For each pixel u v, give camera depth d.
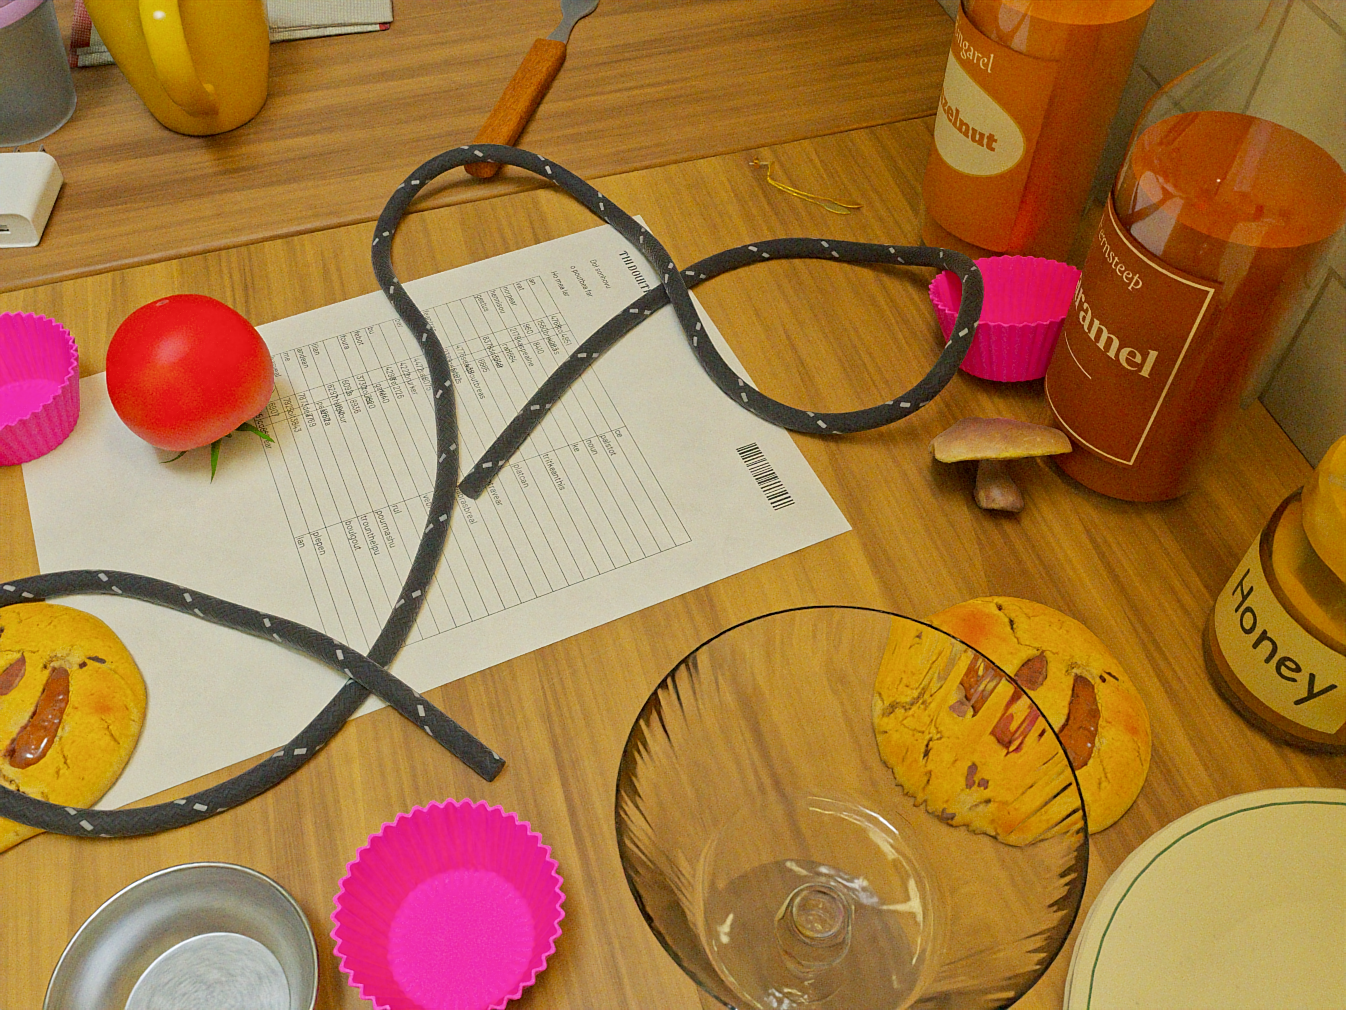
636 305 0.556
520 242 0.596
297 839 0.413
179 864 0.382
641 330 0.559
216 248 0.596
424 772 0.428
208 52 0.598
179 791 0.423
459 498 0.500
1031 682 0.433
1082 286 0.453
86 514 0.494
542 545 0.486
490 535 0.489
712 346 0.538
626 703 0.445
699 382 0.540
